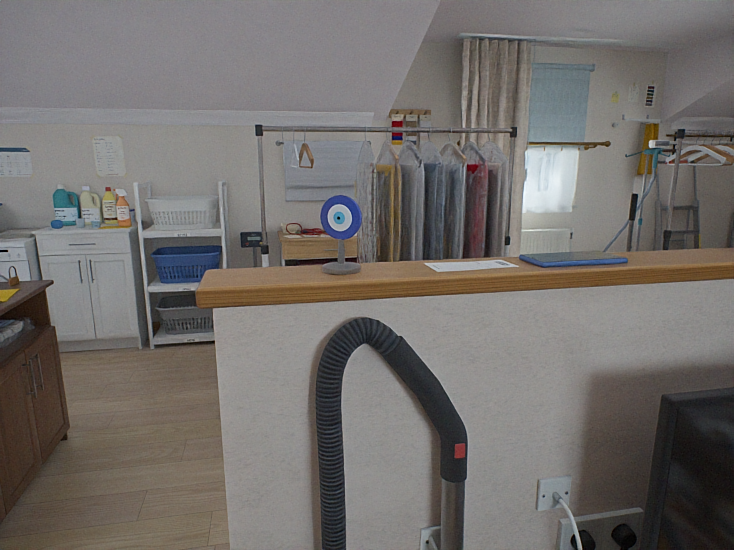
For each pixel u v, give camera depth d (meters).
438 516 0.843
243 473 0.757
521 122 3.993
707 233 4.970
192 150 3.898
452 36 3.889
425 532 0.838
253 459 0.755
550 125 4.384
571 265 0.799
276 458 0.762
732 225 5.006
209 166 3.948
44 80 3.229
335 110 3.904
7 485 1.904
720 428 0.692
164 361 3.498
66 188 3.789
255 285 0.688
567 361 0.823
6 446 1.911
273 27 2.901
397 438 0.794
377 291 0.718
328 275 0.744
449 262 0.827
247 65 3.241
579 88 4.364
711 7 3.167
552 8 3.176
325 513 0.732
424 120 4.138
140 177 3.870
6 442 1.913
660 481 0.695
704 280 0.825
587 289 0.801
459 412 0.806
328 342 0.708
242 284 0.691
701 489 0.710
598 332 0.823
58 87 3.316
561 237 4.528
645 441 0.892
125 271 3.578
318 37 3.021
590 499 0.898
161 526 1.920
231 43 3.012
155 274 4.013
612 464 0.889
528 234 4.459
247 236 3.972
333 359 0.694
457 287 0.740
